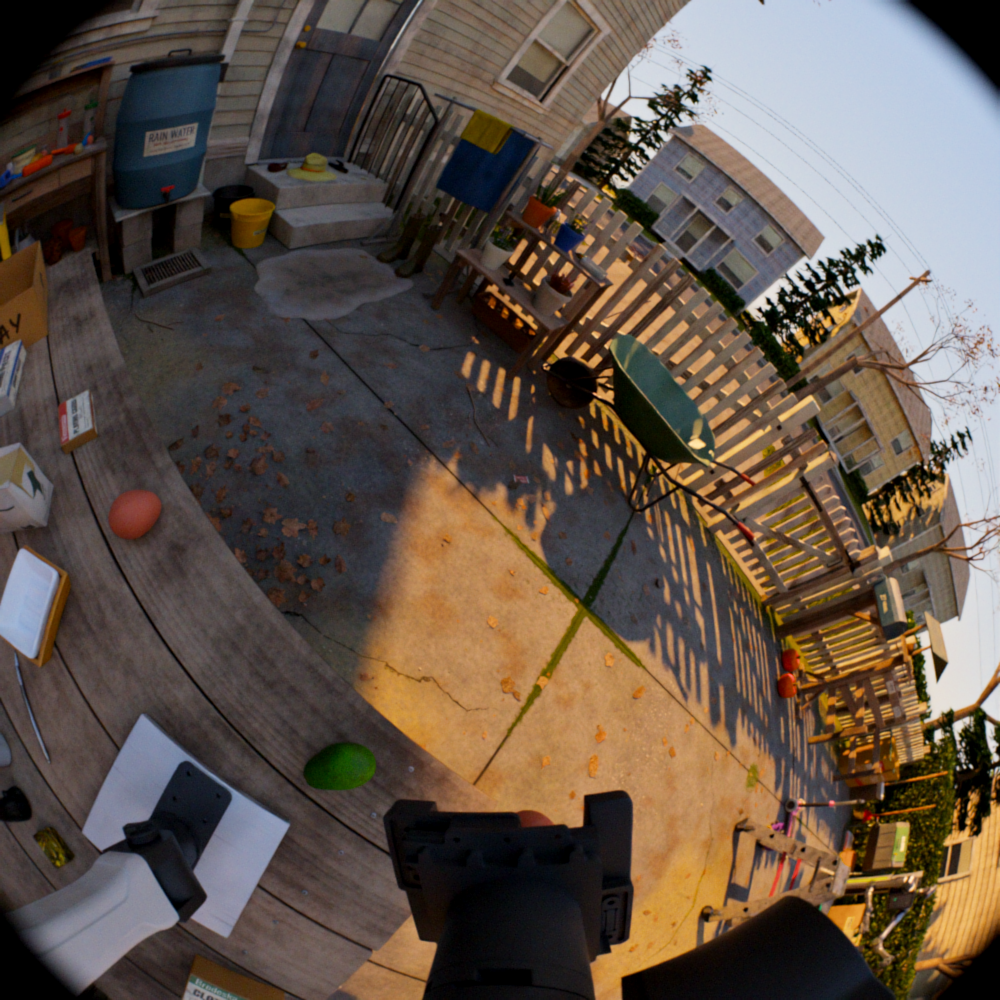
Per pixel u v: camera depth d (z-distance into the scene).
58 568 0.215
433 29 1.150
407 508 1.457
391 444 1.550
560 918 0.078
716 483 2.478
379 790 0.353
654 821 1.305
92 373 0.329
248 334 1.390
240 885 0.194
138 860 0.089
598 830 0.122
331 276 1.836
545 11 1.235
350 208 2.010
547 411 2.219
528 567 1.627
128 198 0.732
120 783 0.177
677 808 1.395
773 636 2.592
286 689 0.358
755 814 1.618
